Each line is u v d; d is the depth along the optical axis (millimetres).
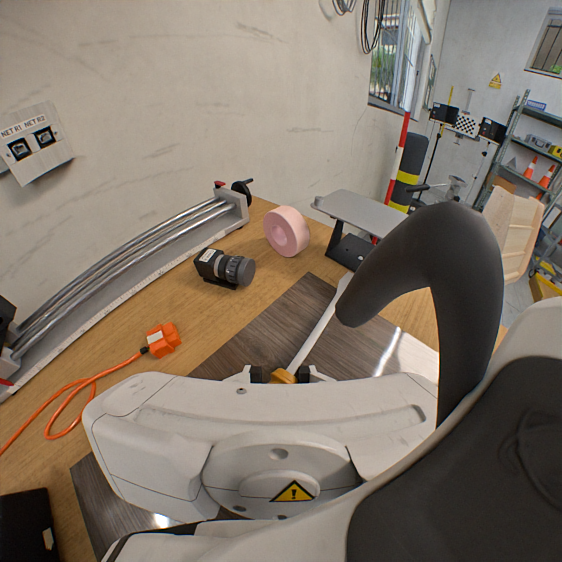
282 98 384
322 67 392
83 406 119
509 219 751
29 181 112
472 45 831
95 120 160
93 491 65
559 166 847
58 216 182
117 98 165
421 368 157
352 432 66
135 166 253
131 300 225
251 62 273
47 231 174
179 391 90
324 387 103
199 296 231
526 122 925
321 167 664
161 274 250
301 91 406
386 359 169
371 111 709
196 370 166
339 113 566
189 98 249
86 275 204
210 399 87
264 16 206
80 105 130
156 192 309
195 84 238
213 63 230
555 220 1127
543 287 942
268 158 471
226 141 359
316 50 339
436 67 1198
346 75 470
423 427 56
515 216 828
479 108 1264
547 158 927
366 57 469
